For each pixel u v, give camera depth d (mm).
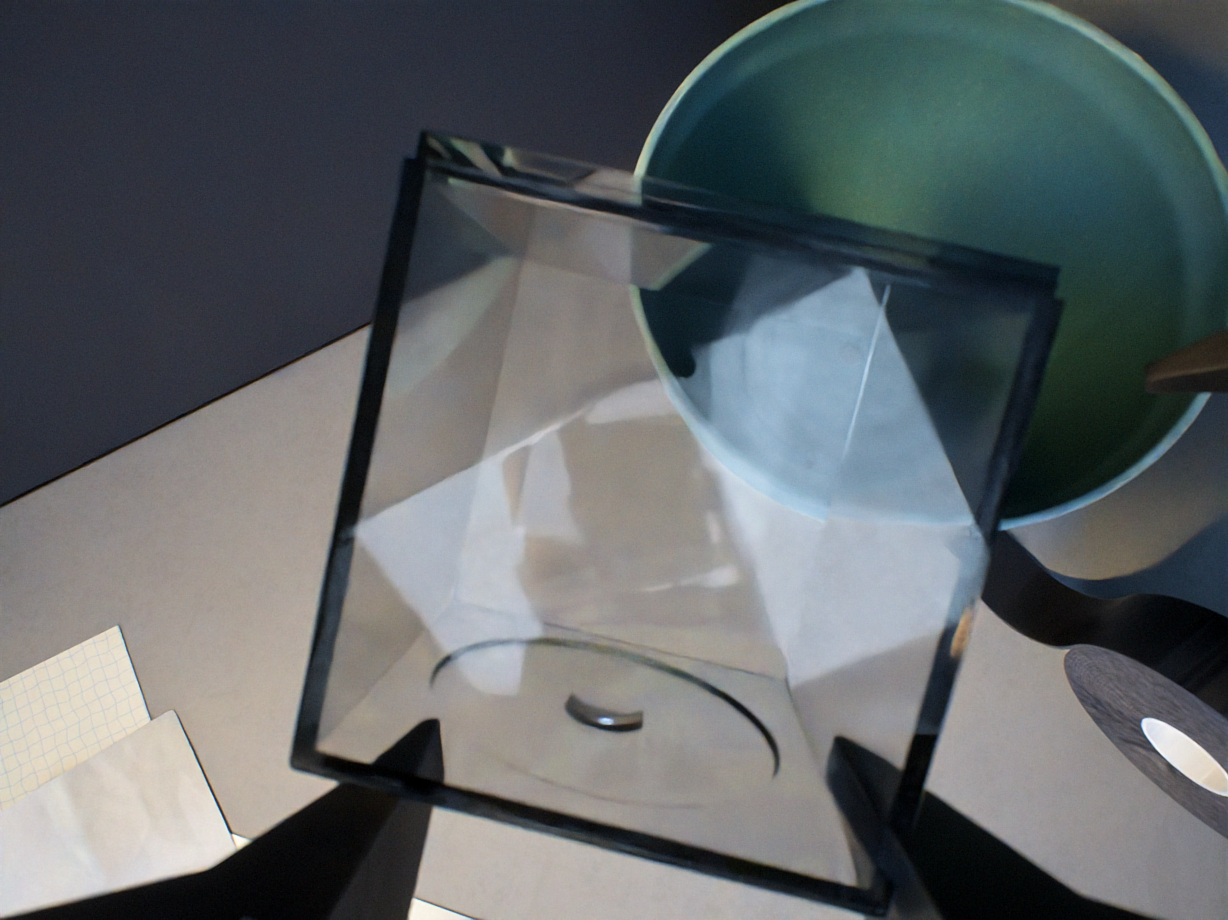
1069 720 294
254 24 198
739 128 275
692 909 287
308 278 298
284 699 312
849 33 254
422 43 227
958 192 299
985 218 298
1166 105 230
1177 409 214
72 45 182
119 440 335
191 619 321
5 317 245
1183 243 234
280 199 255
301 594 320
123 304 264
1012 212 290
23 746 313
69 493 335
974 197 297
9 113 189
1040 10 237
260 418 338
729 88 253
